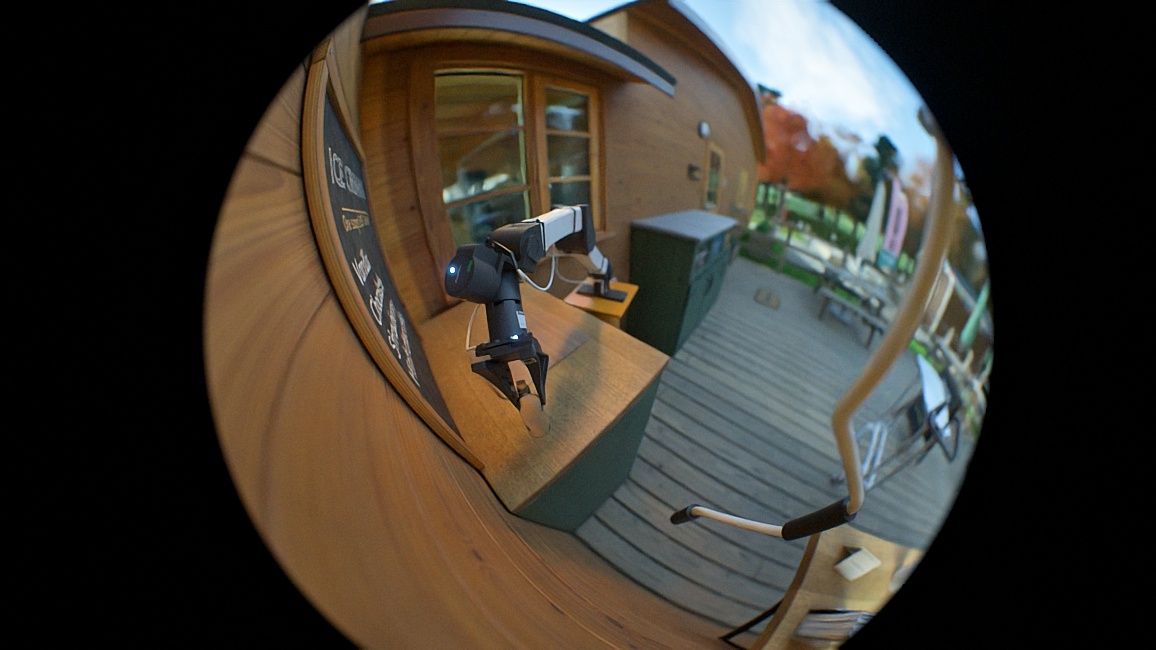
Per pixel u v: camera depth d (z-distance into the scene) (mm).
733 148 2714
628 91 906
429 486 122
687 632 140
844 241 8091
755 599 369
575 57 542
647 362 551
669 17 468
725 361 1805
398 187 463
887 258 1522
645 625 132
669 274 1512
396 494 73
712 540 749
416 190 521
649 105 1077
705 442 1247
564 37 307
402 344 303
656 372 526
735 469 1064
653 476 1109
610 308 803
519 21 194
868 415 1008
